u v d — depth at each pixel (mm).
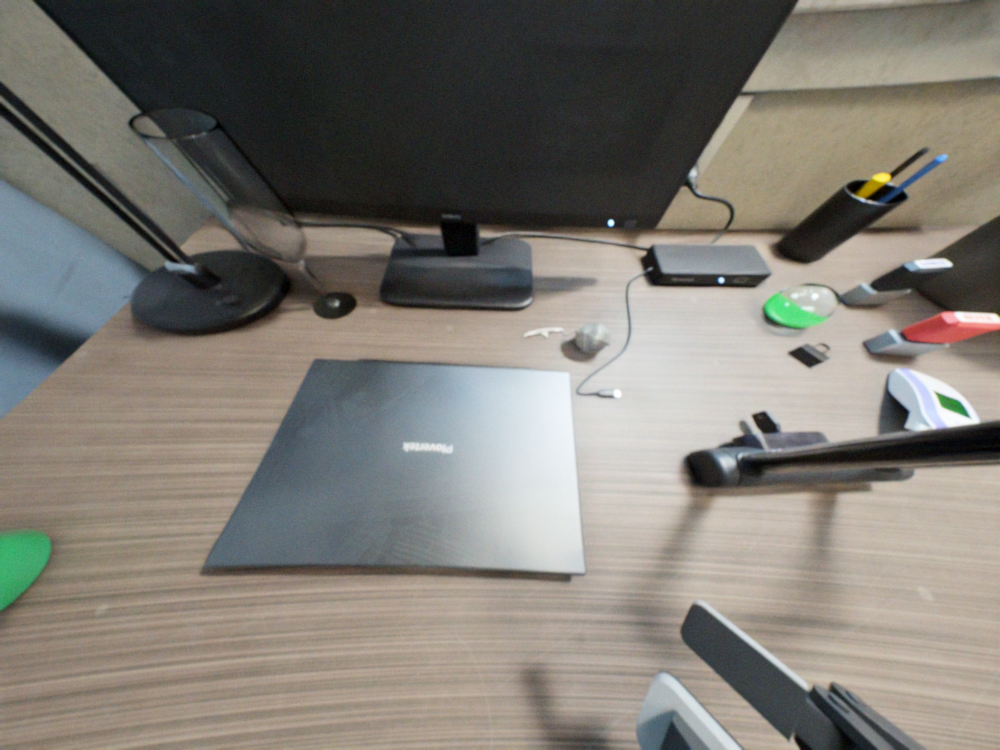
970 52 363
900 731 129
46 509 284
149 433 319
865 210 429
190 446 313
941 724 240
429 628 246
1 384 515
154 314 376
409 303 417
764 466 261
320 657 236
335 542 254
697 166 432
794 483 290
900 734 127
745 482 283
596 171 317
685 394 368
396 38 237
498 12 225
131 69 265
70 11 241
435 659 237
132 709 225
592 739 222
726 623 143
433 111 274
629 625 252
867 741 115
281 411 335
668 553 279
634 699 232
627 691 234
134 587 256
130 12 238
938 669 254
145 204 537
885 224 557
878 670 251
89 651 239
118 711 225
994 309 427
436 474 285
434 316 418
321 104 273
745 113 401
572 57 243
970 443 160
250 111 282
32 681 233
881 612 269
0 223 514
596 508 295
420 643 241
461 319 417
